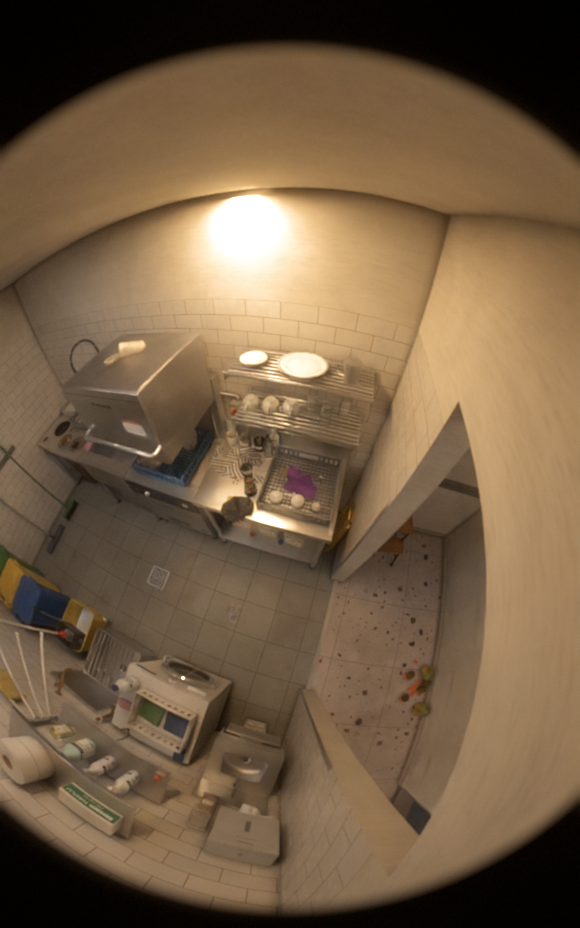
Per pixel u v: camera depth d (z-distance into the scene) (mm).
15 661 786
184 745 858
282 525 1663
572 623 127
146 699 1028
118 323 1415
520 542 265
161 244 922
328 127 106
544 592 189
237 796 650
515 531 283
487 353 424
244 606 2159
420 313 970
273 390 1649
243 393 1739
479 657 1271
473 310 480
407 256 772
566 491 193
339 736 787
